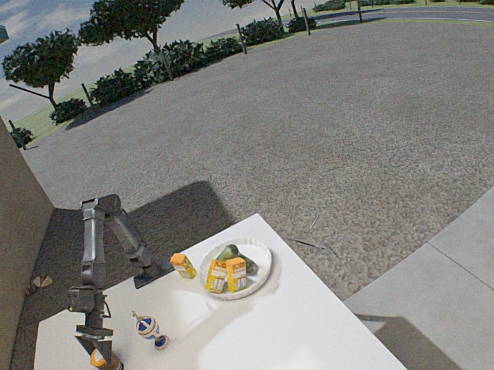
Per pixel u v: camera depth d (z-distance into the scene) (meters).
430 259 1.623
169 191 3.274
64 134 9.043
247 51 12.603
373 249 1.839
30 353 1.718
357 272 1.729
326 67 6.286
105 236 2.843
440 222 1.836
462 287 1.391
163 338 0.856
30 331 1.915
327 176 2.689
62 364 0.840
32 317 2.052
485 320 1.184
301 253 1.997
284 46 11.024
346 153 2.940
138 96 10.380
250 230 1.227
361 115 3.628
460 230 1.716
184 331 0.883
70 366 0.830
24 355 1.706
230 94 6.305
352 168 2.686
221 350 0.797
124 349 0.863
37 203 3.374
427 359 1.154
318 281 0.920
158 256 2.366
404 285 1.542
